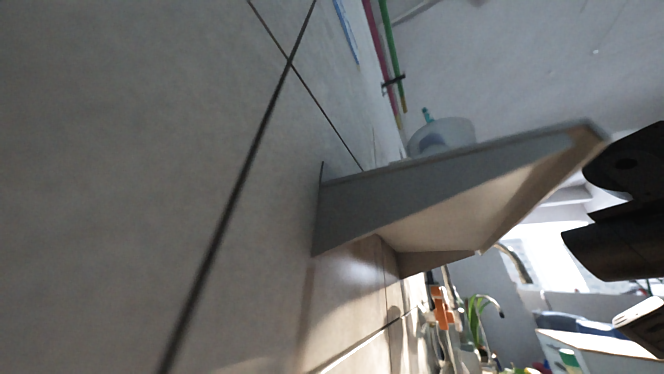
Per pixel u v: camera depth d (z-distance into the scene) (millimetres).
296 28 161
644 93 1836
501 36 1489
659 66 1620
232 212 74
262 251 82
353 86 322
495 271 2935
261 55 109
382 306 219
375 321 189
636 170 176
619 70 1664
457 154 98
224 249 67
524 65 1668
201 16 78
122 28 54
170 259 53
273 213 92
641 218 178
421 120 2272
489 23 1421
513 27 1435
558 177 98
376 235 259
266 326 76
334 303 126
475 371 557
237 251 71
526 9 1341
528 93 1898
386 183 112
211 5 84
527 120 2192
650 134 177
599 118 2117
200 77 72
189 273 56
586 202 3619
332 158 174
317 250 112
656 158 168
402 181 107
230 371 61
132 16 56
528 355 2388
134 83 54
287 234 98
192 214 60
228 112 80
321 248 112
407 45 1578
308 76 163
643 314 161
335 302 127
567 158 90
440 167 100
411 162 109
